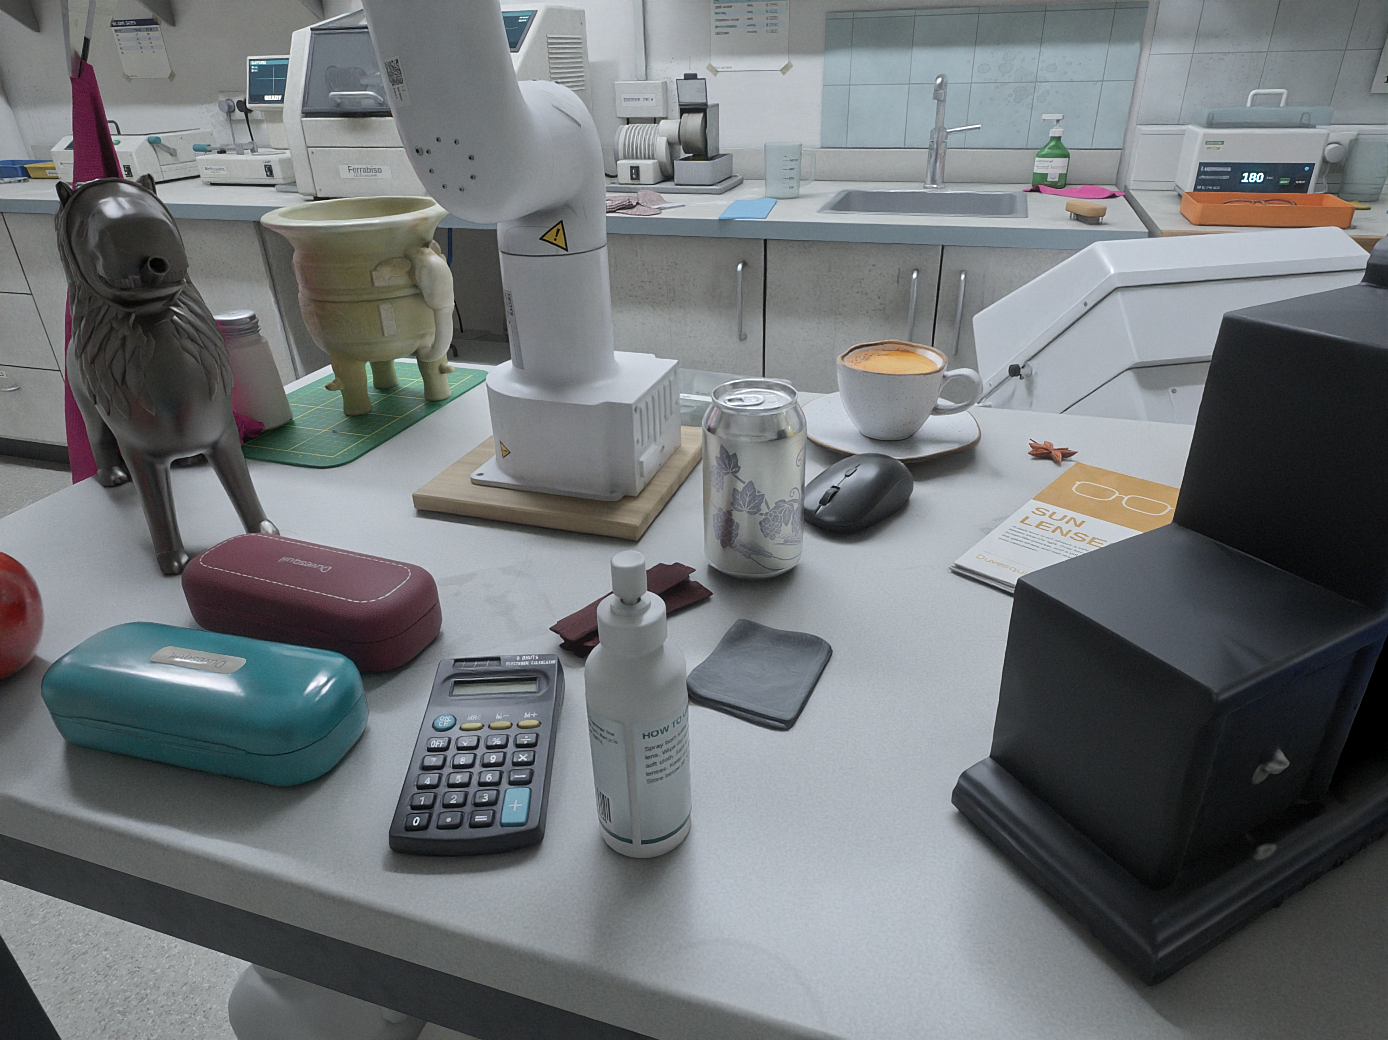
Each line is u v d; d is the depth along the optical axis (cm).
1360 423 32.0
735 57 231.5
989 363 155.3
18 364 279.3
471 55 47.6
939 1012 31.9
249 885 38.8
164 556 60.8
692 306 200.5
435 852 38.3
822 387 199.5
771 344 198.7
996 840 37.9
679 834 38.5
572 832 39.7
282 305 239.0
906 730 45.1
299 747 41.3
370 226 75.7
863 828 39.5
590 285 63.7
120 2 280.3
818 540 62.9
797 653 50.6
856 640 52.1
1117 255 121.7
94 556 63.4
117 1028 124.8
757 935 34.9
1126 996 32.3
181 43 280.1
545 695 45.5
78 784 43.2
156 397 54.7
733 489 54.2
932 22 213.8
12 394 286.6
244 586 51.4
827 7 220.0
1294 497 34.8
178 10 275.3
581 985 34.2
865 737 44.8
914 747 44.0
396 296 80.8
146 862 40.8
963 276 176.4
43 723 47.3
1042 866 35.9
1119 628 32.6
